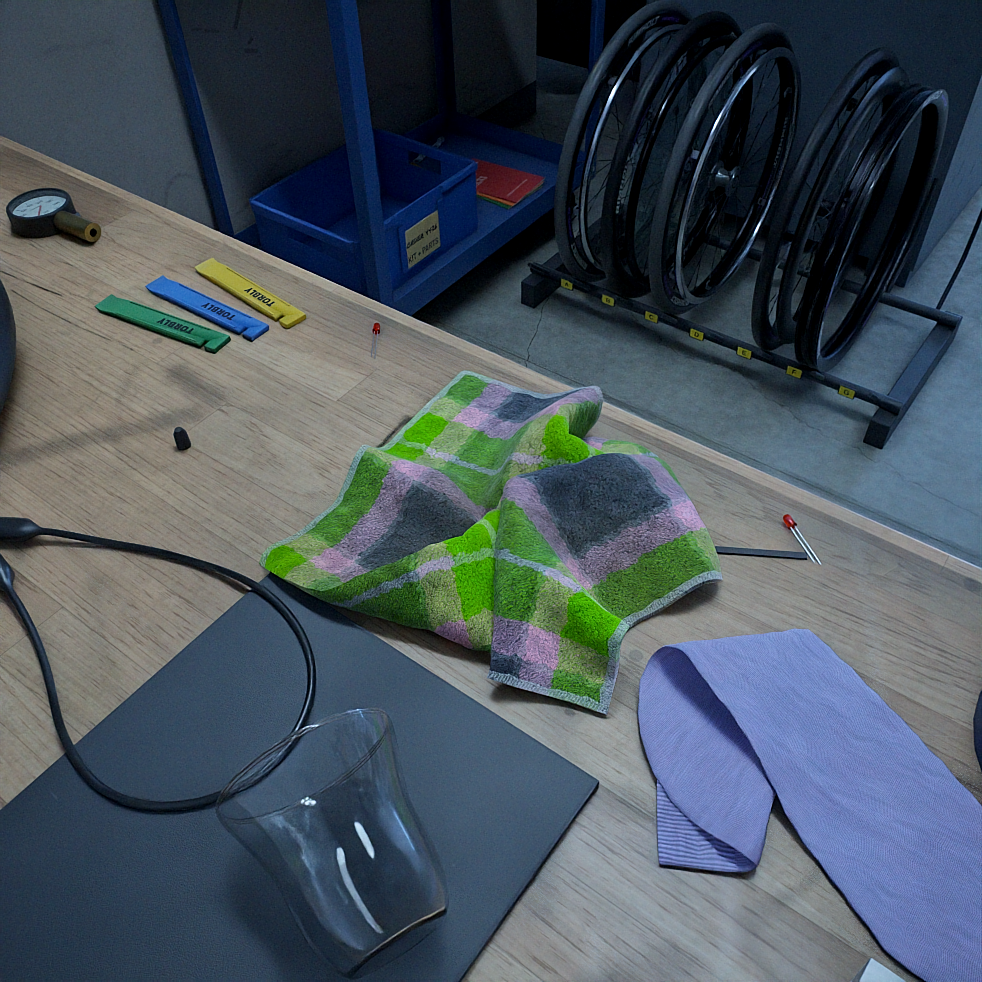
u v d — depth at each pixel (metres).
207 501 0.557
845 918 0.383
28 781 0.436
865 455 1.838
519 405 0.603
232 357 0.653
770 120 2.154
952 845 0.399
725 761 0.423
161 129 1.878
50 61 1.641
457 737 0.439
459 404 0.604
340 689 0.459
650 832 0.410
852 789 0.418
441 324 2.176
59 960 0.375
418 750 0.435
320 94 2.181
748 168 2.260
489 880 0.393
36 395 0.630
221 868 0.399
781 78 1.958
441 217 2.050
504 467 0.534
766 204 2.140
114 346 0.666
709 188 1.950
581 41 2.746
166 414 0.613
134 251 0.753
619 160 1.754
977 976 0.364
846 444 1.861
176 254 0.748
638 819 0.415
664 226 1.764
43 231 0.768
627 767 0.432
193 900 0.390
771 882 0.394
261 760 0.352
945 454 1.834
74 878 0.398
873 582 0.502
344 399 0.619
